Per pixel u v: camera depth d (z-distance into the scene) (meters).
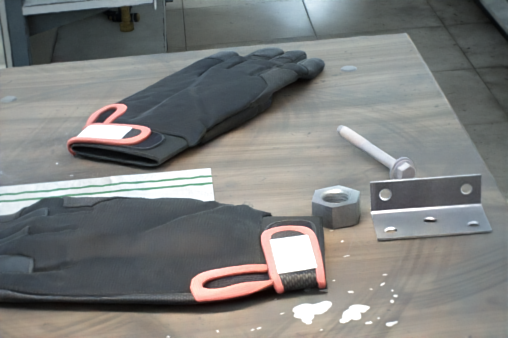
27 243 0.807
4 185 0.949
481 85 3.474
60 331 0.750
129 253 0.801
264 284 0.760
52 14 2.667
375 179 0.915
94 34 3.588
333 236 0.839
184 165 0.960
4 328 0.757
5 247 0.813
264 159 0.960
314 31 4.005
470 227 0.831
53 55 3.444
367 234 0.838
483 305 0.745
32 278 0.783
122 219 0.826
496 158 3.027
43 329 0.753
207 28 4.091
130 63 1.182
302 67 1.080
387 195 0.890
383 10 4.148
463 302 0.750
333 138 0.988
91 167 0.968
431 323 0.731
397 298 0.760
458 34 3.881
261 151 0.975
